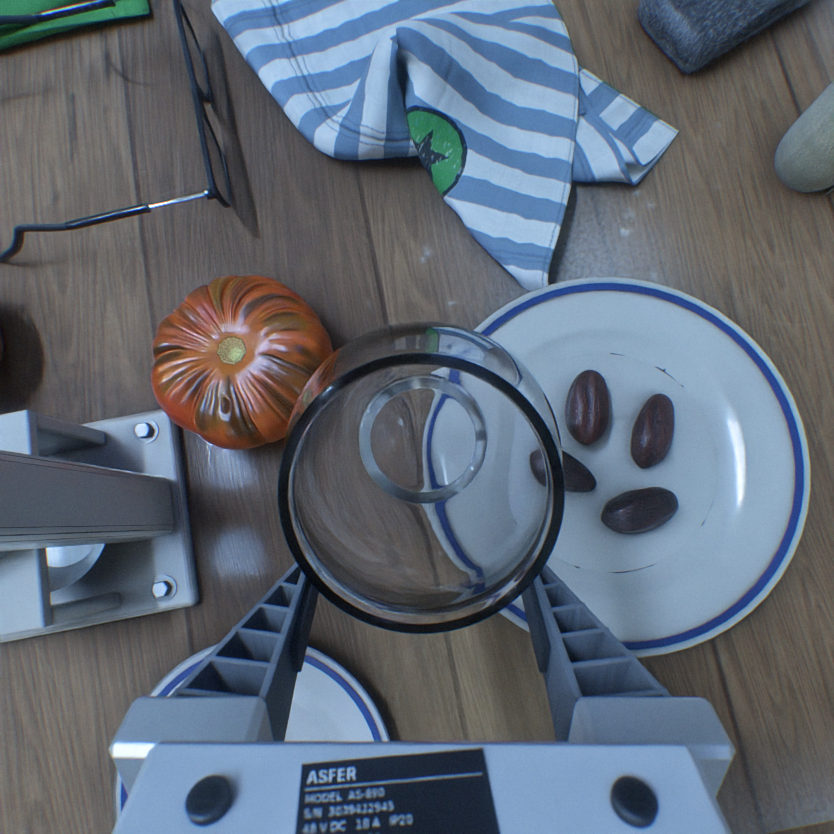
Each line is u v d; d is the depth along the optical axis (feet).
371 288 1.052
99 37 1.160
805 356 1.007
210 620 0.960
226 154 1.107
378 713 0.889
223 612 0.961
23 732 0.938
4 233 1.092
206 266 1.068
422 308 1.042
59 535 0.656
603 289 0.980
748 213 1.055
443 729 0.920
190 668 0.908
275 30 1.119
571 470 0.923
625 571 0.941
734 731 0.907
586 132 1.056
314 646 0.948
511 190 1.009
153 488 0.899
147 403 1.027
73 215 1.094
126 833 0.237
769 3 1.043
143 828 0.239
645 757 0.265
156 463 0.981
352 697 0.895
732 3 1.031
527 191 1.012
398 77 1.025
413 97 0.960
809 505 0.963
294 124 1.087
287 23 1.127
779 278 1.032
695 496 0.958
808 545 0.952
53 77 1.148
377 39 1.122
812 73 1.100
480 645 0.940
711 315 0.964
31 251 1.084
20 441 0.792
